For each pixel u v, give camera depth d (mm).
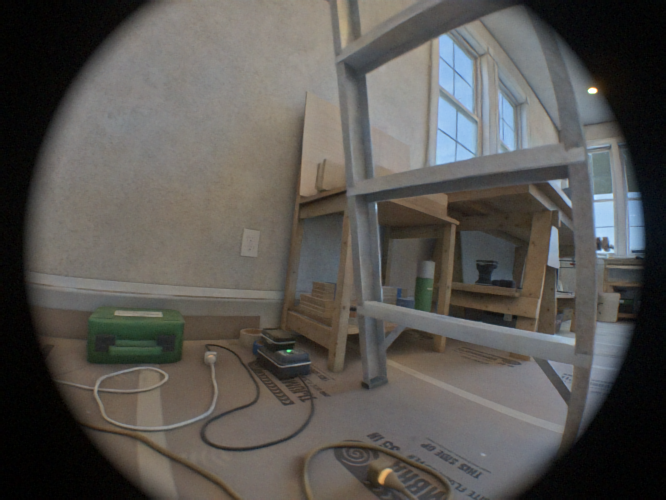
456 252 1844
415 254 1783
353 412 611
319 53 1333
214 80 1037
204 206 1031
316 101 1228
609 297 2892
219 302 1053
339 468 414
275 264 1206
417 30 501
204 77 1014
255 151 1148
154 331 718
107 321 651
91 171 806
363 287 731
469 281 2207
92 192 811
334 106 1292
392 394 728
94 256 818
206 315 1024
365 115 666
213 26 1020
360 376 839
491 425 578
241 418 528
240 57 1096
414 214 1151
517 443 497
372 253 741
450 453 471
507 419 606
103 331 643
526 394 762
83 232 797
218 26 1032
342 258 892
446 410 651
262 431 494
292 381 747
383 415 608
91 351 625
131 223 885
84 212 798
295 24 1247
